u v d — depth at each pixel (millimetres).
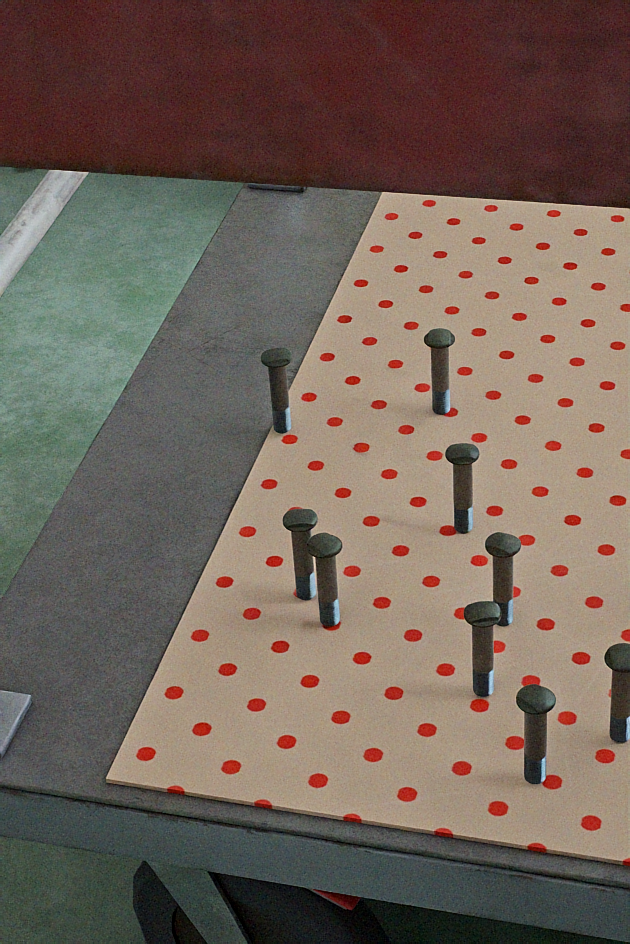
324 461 1294
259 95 185
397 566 1206
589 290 1439
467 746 1082
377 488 1268
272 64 183
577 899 1018
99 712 1124
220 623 1174
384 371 1372
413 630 1159
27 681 1148
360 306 1440
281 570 1209
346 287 1462
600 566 1195
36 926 1344
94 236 2074
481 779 1062
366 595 1186
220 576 1208
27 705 1126
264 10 180
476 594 1181
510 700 1108
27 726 1118
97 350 1902
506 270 1467
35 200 1161
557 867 1014
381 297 1448
